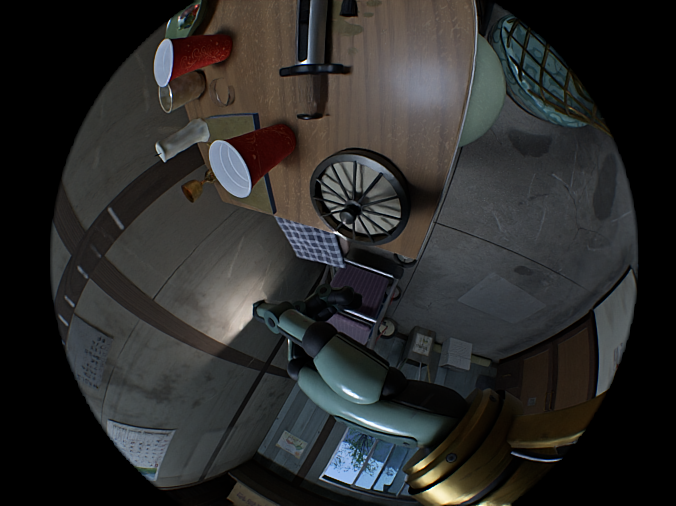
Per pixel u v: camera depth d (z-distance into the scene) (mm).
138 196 246
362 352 75
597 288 446
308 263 1199
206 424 560
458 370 1494
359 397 63
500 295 956
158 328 359
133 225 254
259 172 197
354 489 945
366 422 60
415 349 1574
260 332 896
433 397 58
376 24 92
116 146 146
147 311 322
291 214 376
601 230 314
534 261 683
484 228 734
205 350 553
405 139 183
